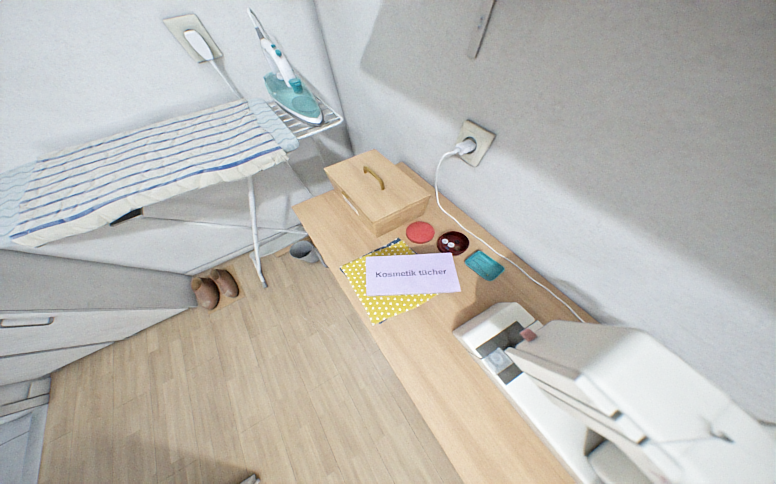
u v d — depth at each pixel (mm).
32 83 421
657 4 151
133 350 1058
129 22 415
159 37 448
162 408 925
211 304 1121
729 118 155
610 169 232
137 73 476
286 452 828
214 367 998
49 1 359
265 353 1018
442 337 381
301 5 509
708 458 125
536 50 222
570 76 213
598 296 349
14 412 872
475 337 316
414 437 831
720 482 120
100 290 806
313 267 1247
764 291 193
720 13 136
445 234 469
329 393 921
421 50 341
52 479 824
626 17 165
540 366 184
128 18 410
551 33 205
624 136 207
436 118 408
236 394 937
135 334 1087
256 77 588
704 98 159
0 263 629
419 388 344
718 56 145
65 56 413
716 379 275
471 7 247
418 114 445
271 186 964
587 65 198
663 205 214
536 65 230
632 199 232
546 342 213
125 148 490
